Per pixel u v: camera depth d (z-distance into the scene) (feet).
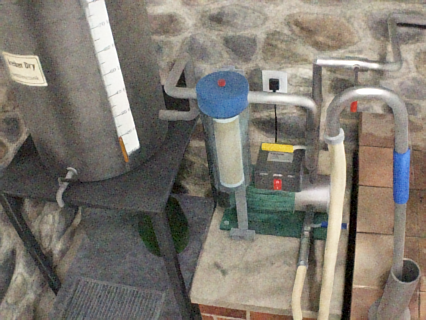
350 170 5.855
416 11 4.647
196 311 6.237
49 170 5.008
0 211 5.508
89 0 3.623
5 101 5.411
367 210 4.559
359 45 5.107
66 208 7.064
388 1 4.657
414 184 4.742
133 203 4.564
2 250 5.589
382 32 4.890
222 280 4.943
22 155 5.233
